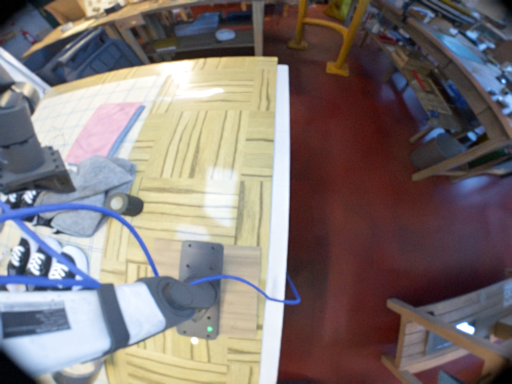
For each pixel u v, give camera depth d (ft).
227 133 1.221
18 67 1.067
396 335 2.672
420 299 2.922
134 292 0.393
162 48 4.003
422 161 3.662
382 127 4.372
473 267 3.061
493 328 1.955
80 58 2.045
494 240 3.247
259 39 3.765
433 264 3.173
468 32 2.975
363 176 3.891
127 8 2.836
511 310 2.033
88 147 1.169
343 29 4.266
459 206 3.608
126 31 3.049
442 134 3.285
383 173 3.916
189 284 0.611
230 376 0.697
